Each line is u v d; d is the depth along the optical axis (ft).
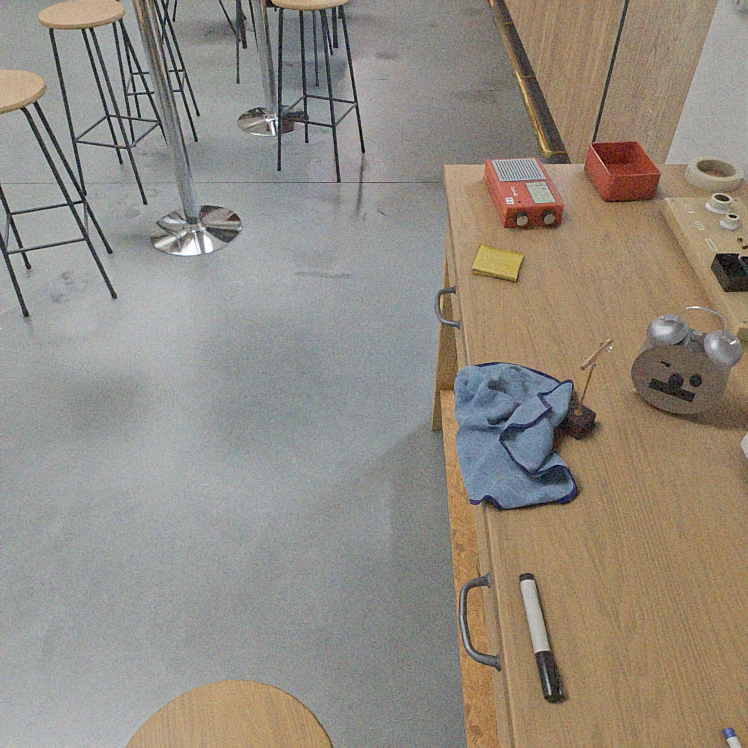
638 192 4.404
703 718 2.149
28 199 10.084
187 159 8.609
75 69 13.885
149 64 7.693
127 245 9.160
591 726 2.136
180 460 6.472
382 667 5.034
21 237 9.335
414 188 10.186
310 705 4.845
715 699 2.190
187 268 8.757
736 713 2.159
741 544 2.599
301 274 8.632
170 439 6.664
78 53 14.562
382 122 11.877
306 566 5.644
